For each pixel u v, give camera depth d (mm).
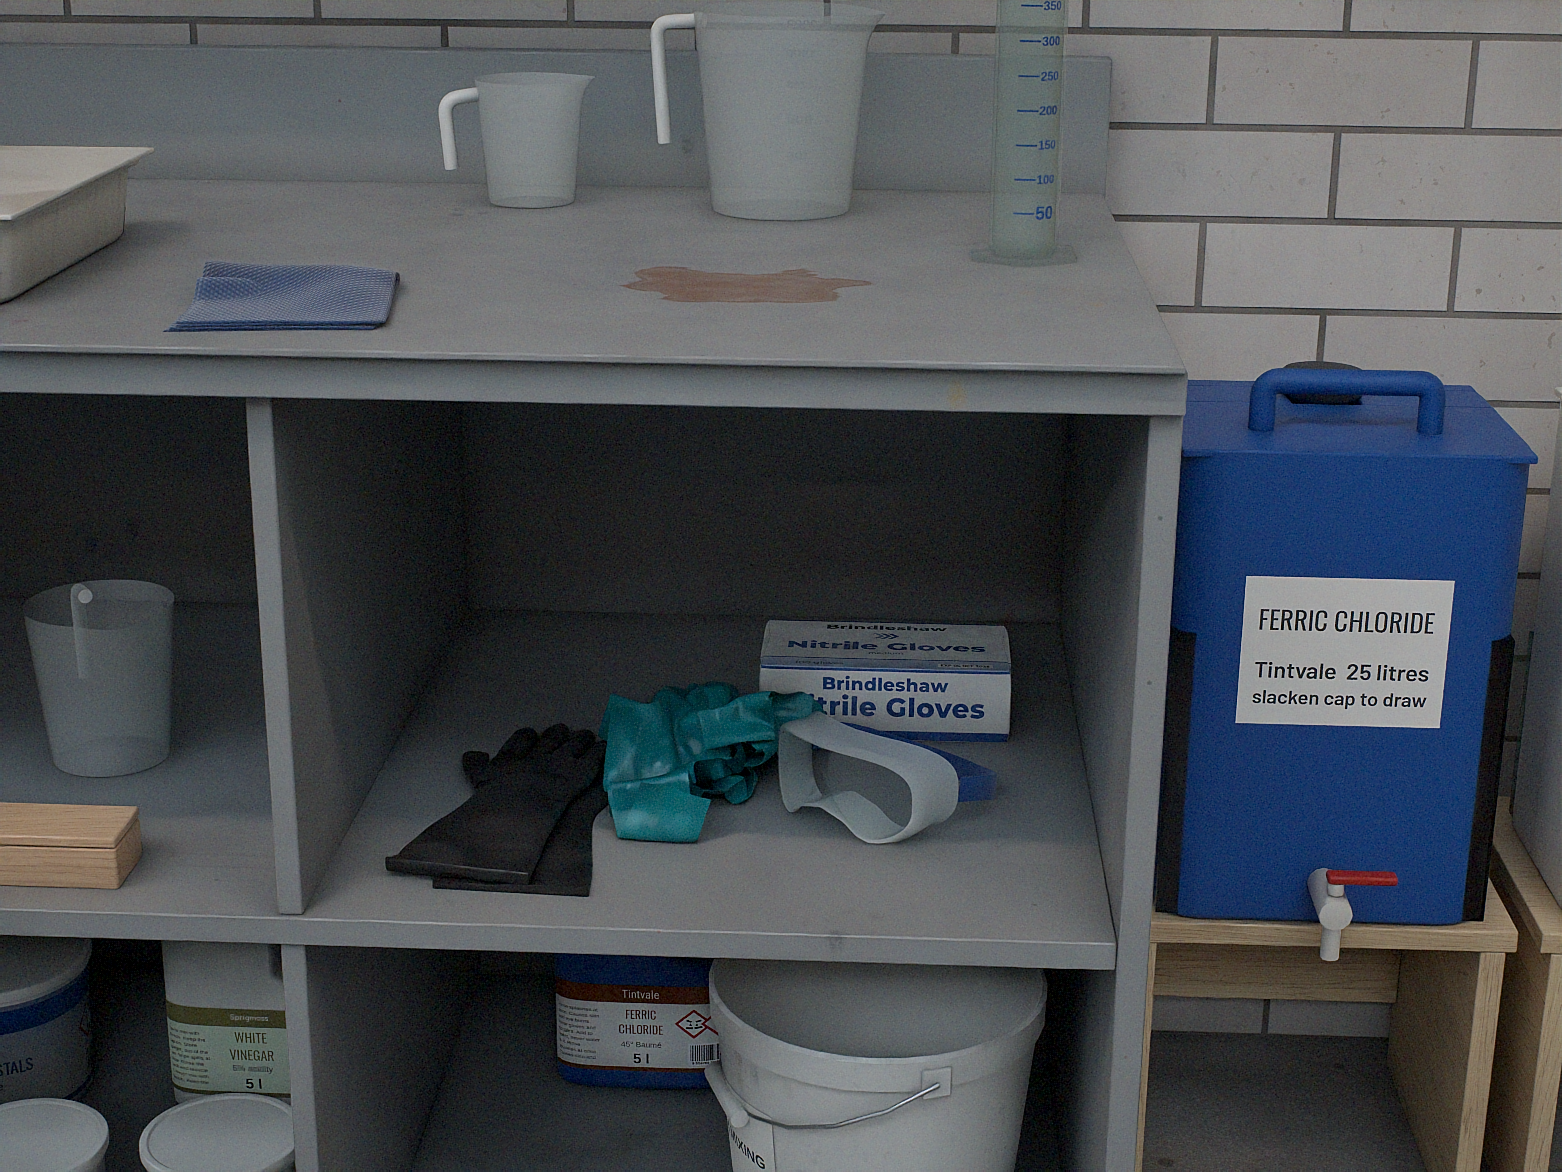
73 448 2318
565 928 1693
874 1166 1857
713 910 1719
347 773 1837
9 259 1658
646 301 1694
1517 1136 2145
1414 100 2173
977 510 2290
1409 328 2239
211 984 2161
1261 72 2172
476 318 1636
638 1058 2241
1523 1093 2129
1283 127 2186
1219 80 2176
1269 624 1977
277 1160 1941
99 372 1566
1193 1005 2476
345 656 1820
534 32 2195
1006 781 1947
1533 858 2175
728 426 2276
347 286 1669
